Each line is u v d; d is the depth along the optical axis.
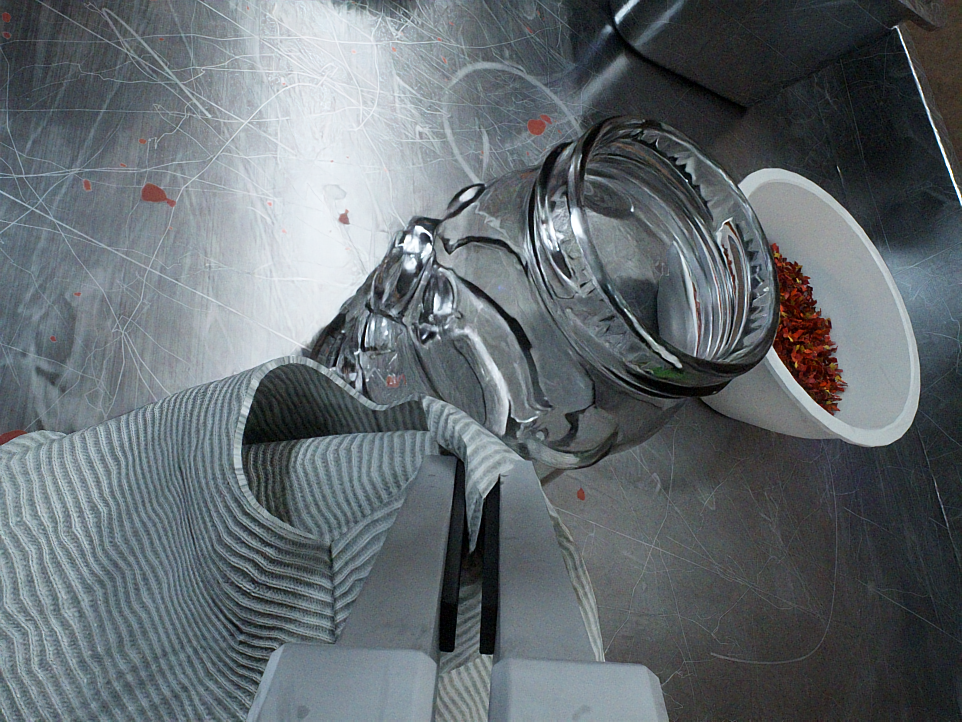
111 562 0.140
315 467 0.138
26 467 0.144
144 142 0.200
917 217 0.397
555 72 0.319
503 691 0.061
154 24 0.215
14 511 0.139
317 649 0.064
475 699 0.170
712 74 0.371
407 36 0.274
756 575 0.275
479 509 0.101
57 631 0.134
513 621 0.074
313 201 0.224
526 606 0.077
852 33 0.342
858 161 0.433
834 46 0.351
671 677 0.235
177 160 0.204
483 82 0.289
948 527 0.365
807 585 0.289
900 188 0.408
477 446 0.109
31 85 0.189
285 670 0.061
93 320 0.177
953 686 0.320
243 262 0.204
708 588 0.259
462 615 0.117
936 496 0.370
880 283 0.301
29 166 0.181
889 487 0.349
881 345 0.298
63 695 0.131
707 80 0.376
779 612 0.275
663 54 0.356
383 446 0.132
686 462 0.276
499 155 0.279
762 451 0.304
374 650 0.064
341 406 0.149
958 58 0.424
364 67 0.256
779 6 0.325
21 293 0.170
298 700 0.059
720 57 0.358
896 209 0.408
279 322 0.203
